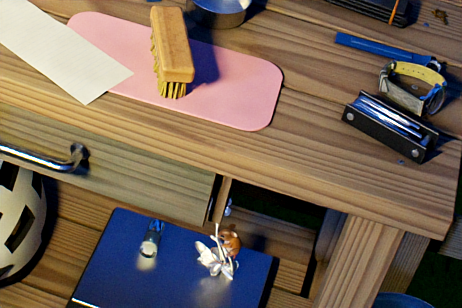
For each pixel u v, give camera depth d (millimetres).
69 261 1607
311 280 1723
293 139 1099
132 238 1631
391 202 1047
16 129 1171
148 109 1097
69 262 1605
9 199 1527
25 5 1200
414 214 1047
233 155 1067
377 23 1297
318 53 1227
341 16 1296
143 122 1080
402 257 1812
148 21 1220
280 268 1672
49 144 1169
